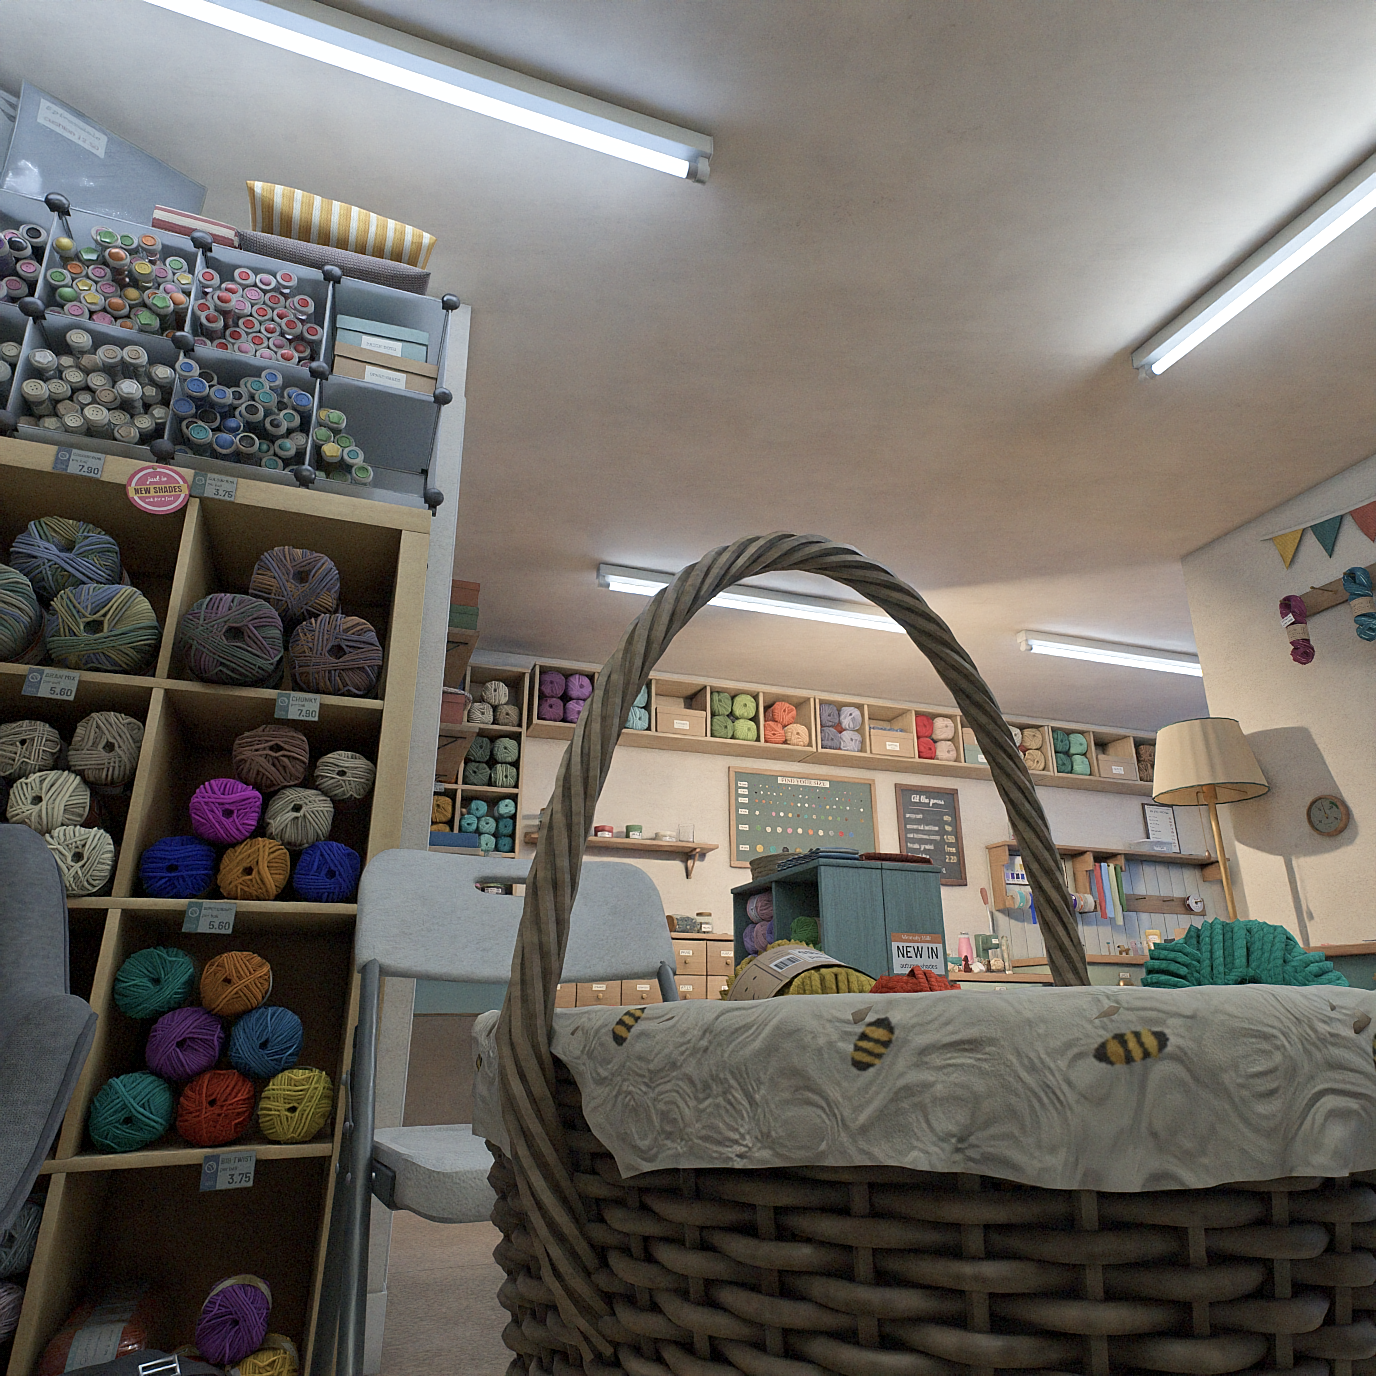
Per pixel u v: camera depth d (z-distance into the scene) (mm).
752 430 3019
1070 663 4961
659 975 1389
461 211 2221
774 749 4922
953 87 1943
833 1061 268
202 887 1553
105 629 1557
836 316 2543
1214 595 3697
